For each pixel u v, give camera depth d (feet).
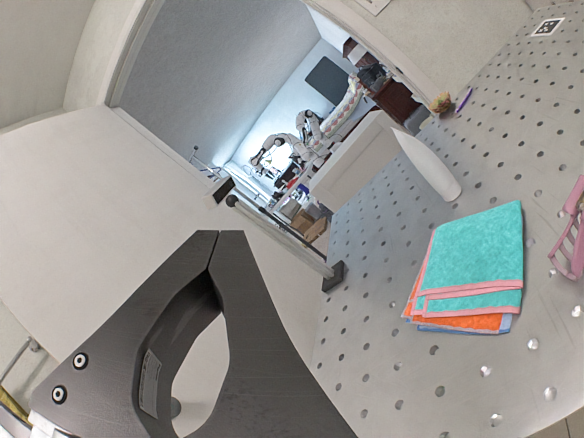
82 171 2.327
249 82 13.921
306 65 21.633
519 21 1.629
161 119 8.134
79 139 2.539
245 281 0.234
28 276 1.303
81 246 1.857
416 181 1.666
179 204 3.135
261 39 10.185
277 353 0.174
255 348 0.177
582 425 0.618
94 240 1.997
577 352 0.293
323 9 2.271
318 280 3.991
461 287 0.772
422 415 0.599
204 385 1.822
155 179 3.119
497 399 0.430
